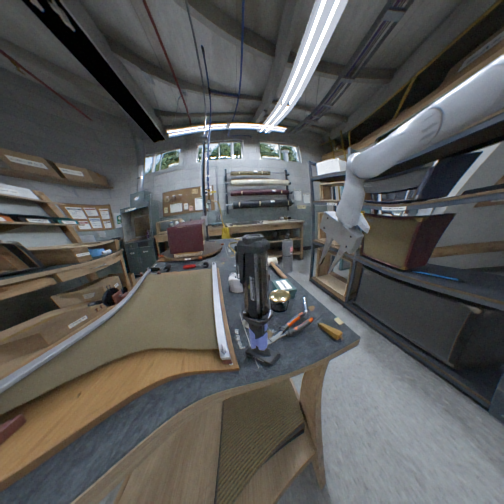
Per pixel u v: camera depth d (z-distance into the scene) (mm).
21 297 1472
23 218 1263
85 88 2172
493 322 782
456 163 804
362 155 248
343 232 388
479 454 709
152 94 2130
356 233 362
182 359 311
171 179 3209
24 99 2388
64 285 1654
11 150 2238
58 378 290
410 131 221
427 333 907
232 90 2082
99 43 1645
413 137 221
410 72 2098
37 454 234
